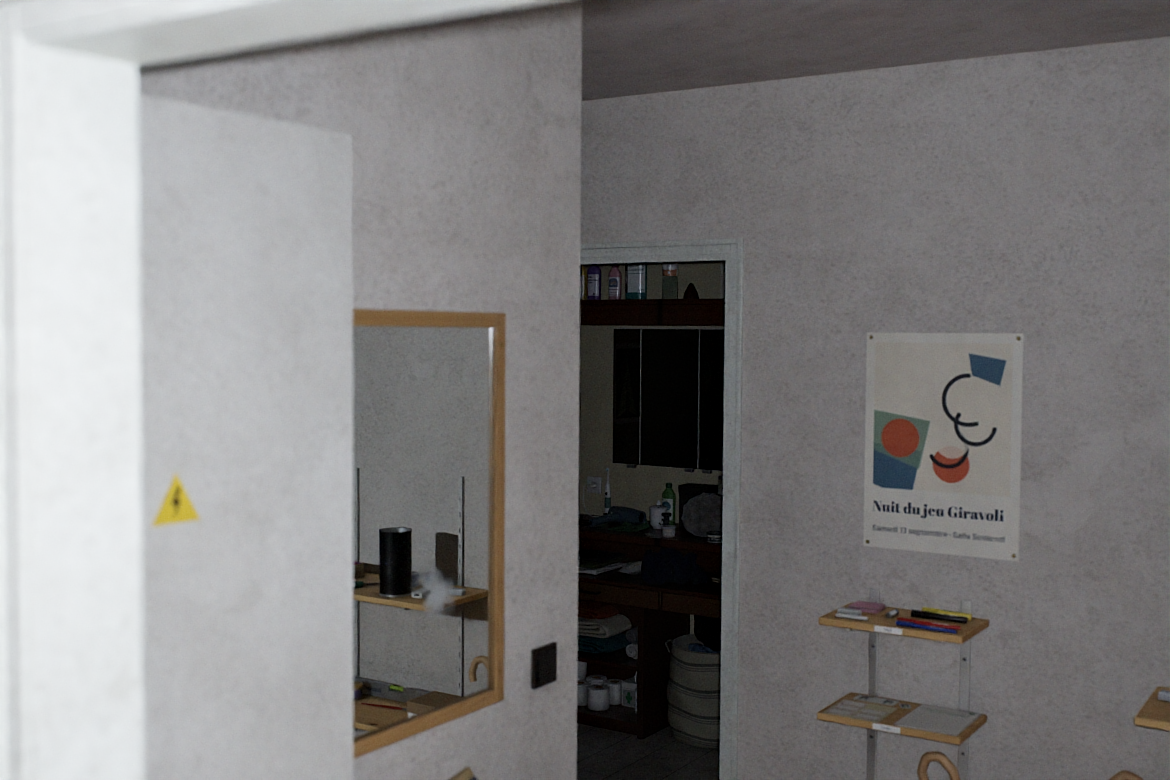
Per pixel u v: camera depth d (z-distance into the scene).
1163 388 2.975
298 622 1.732
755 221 3.522
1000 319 3.172
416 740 2.285
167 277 1.535
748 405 3.552
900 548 3.328
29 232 0.987
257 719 1.676
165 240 1.530
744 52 3.140
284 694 1.714
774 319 3.501
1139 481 3.010
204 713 1.602
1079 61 3.051
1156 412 2.985
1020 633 3.171
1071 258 3.076
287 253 1.695
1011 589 3.179
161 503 1.537
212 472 1.601
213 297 1.594
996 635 3.203
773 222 3.493
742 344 3.551
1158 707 2.819
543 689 2.615
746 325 3.548
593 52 3.152
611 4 2.691
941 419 3.258
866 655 3.390
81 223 1.024
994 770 3.217
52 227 1.002
